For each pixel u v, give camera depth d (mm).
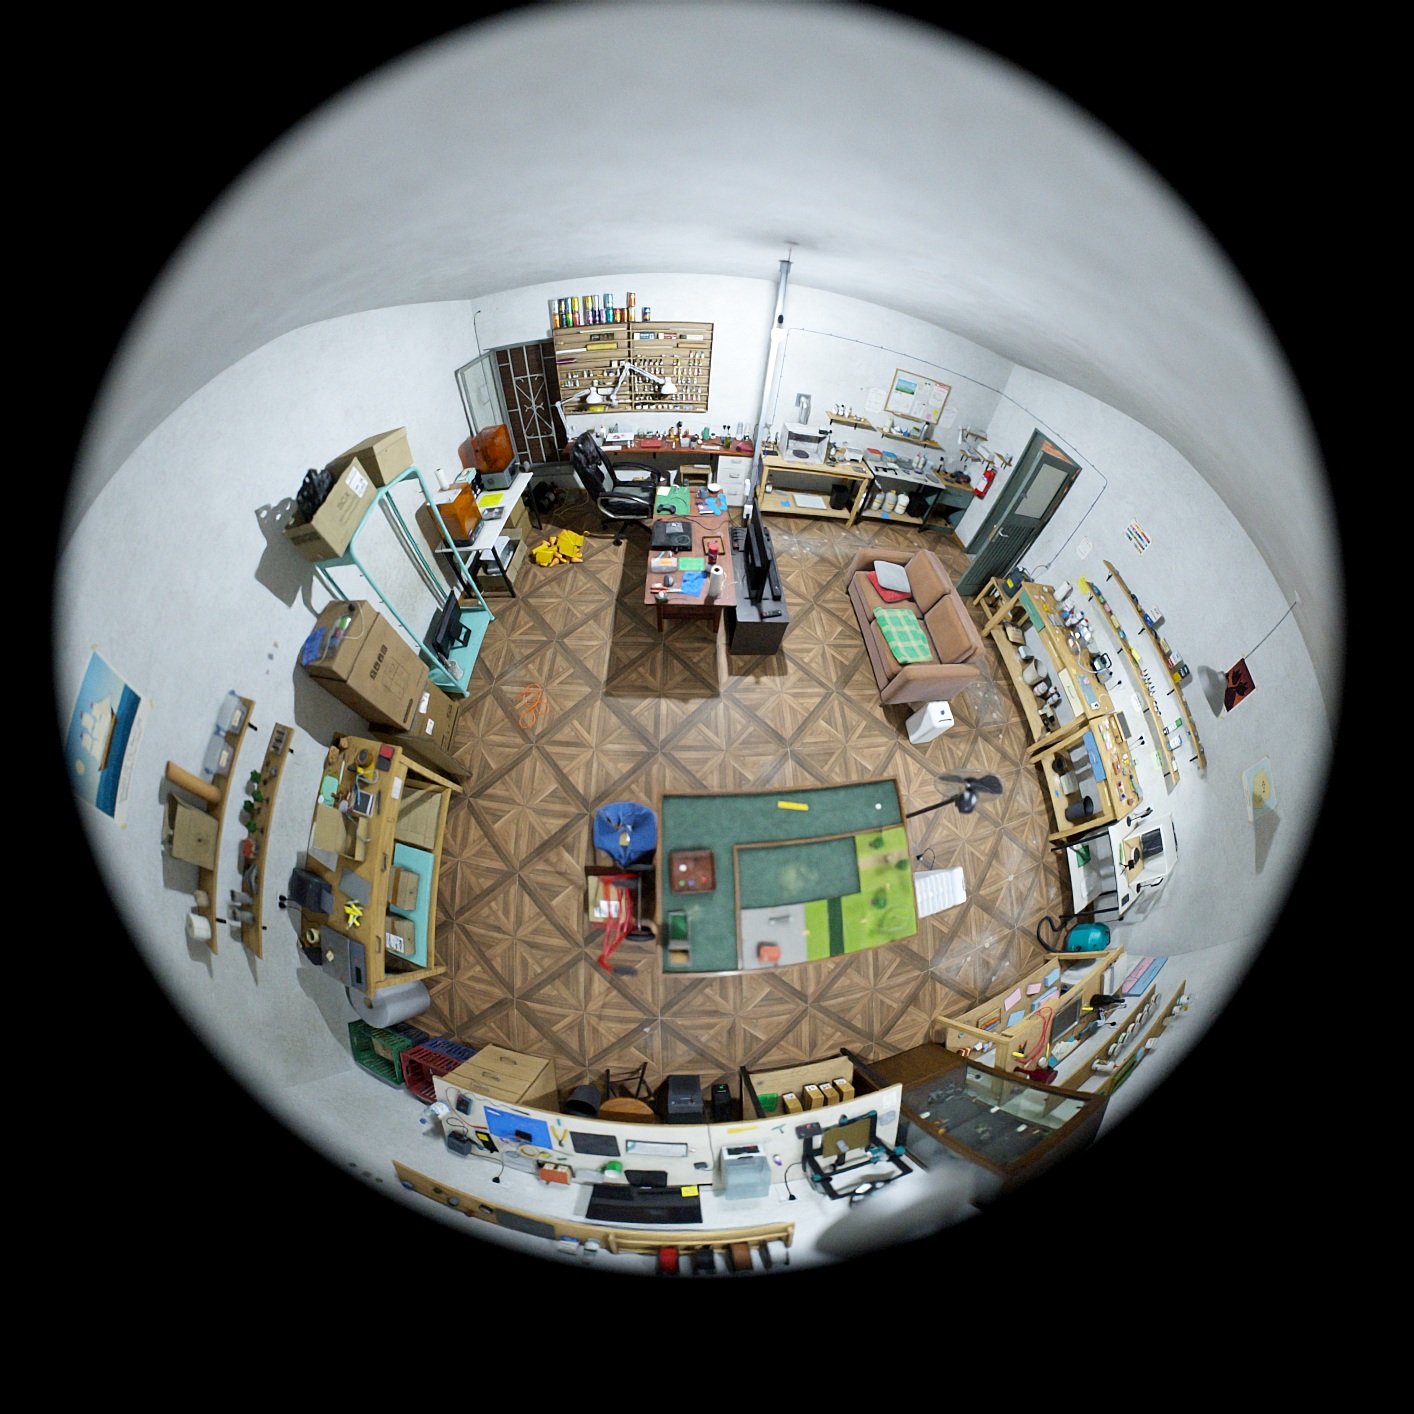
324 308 695
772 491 4313
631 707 2753
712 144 250
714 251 1510
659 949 1215
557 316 2573
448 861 1890
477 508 3045
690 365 3140
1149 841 1083
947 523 4441
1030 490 2462
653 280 2423
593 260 1663
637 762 2500
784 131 177
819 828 1600
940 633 2628
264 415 752
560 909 1833
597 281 2377
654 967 1657
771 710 2799
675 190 559
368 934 912
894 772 2504
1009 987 1260
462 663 2710
